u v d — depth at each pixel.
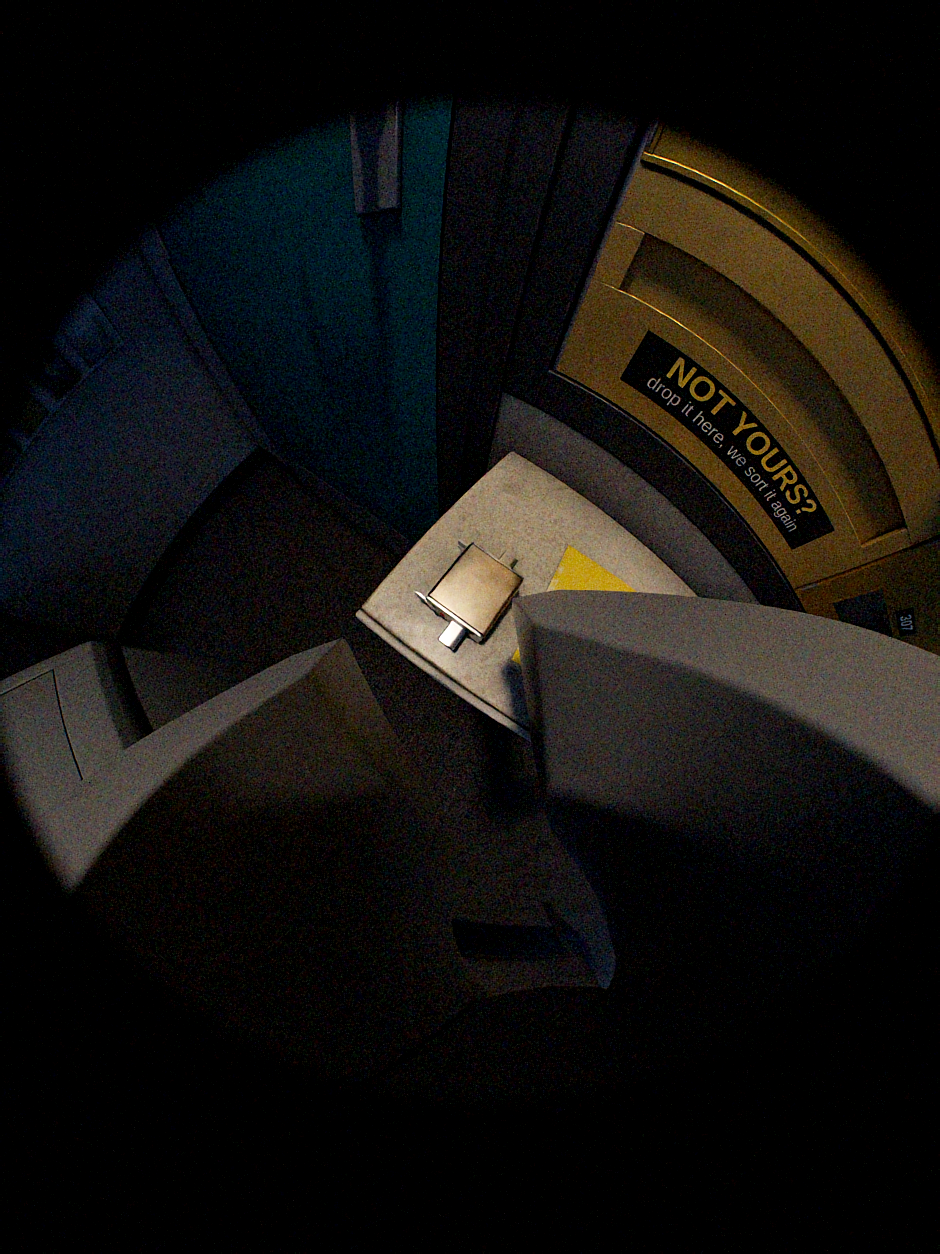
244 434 0.733
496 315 0.110
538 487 0.218
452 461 0.287
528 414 0.182
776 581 0.135
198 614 0.690
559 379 0.139
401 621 0.167
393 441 0.313
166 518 0.571
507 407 0.186
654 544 0.215
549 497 0.217
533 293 0.088
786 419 0.062
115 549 0.368
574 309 0.091
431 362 0.170
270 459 0.923
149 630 0.595
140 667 0.192
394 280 0.099
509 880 0.621
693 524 0.167
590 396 0.138
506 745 0.784
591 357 0.113
